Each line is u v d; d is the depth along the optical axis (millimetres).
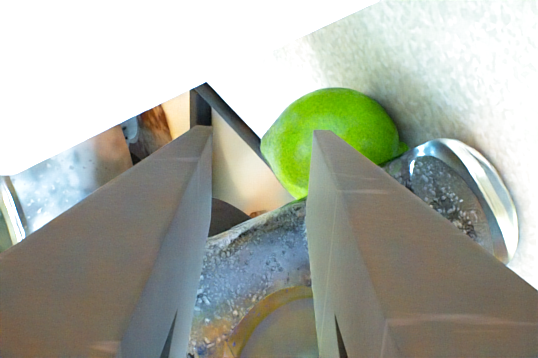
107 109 323
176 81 334
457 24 432
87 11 311
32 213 743
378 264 78
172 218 83
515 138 432
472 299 74
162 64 327
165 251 81
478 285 76
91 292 72
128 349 70
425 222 85
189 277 96
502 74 422
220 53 338
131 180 89
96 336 68
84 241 79
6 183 724
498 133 440
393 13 465
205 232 104
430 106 472
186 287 95
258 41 346
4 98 303
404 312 72
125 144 770
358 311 80
